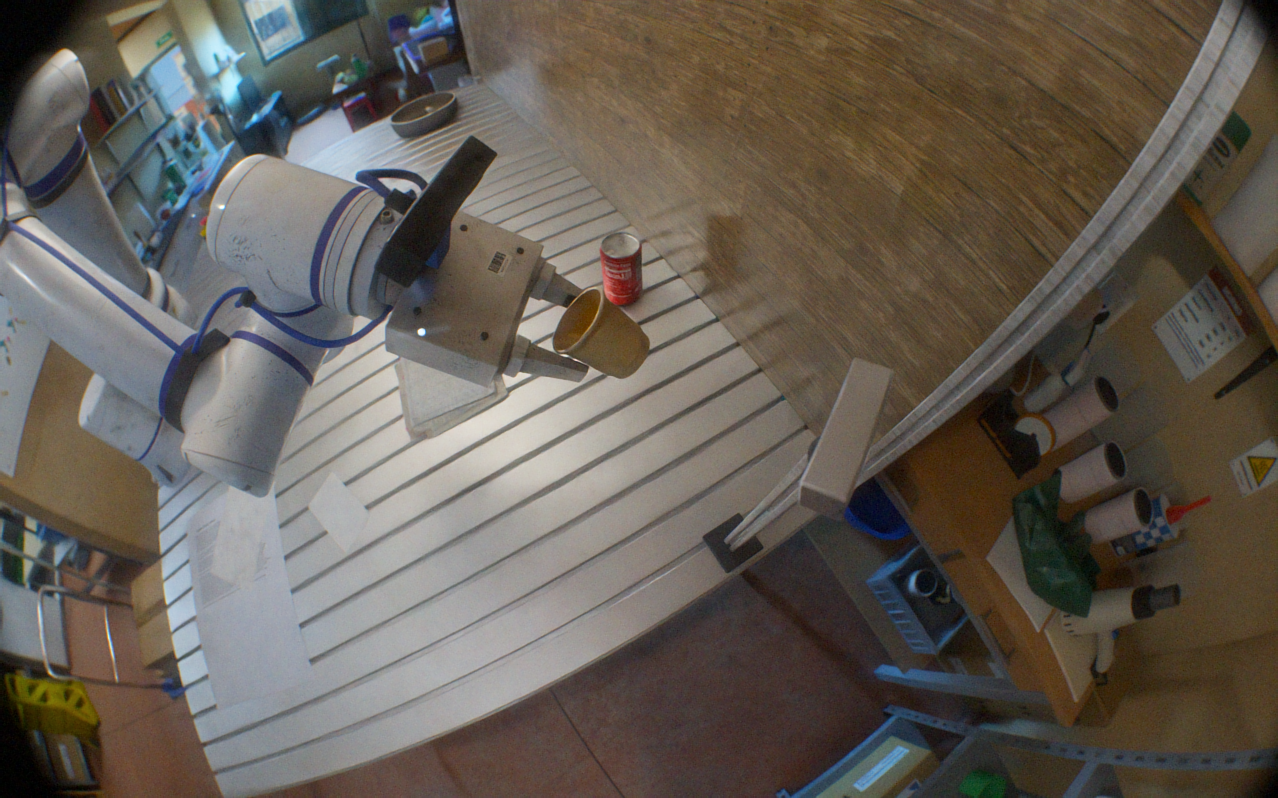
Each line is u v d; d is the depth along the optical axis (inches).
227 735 13.50
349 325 14.86
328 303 9.81
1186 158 2.95
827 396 21.90
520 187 35.12
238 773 12.04
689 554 22.10
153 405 7.49
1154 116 3.45
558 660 18.95
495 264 12.21
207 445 8.39
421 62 71.05
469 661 18.55
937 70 8.02
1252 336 9.21
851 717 44.47
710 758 42.53
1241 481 11.69
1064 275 7.41
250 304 9.46
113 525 25.99
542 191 34.74
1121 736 17.11
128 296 6.45
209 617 16.87
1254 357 9.38
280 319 10.70
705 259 25.85
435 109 44.57
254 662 16.31
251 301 9.47
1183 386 16.57
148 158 40.47
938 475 24.90
